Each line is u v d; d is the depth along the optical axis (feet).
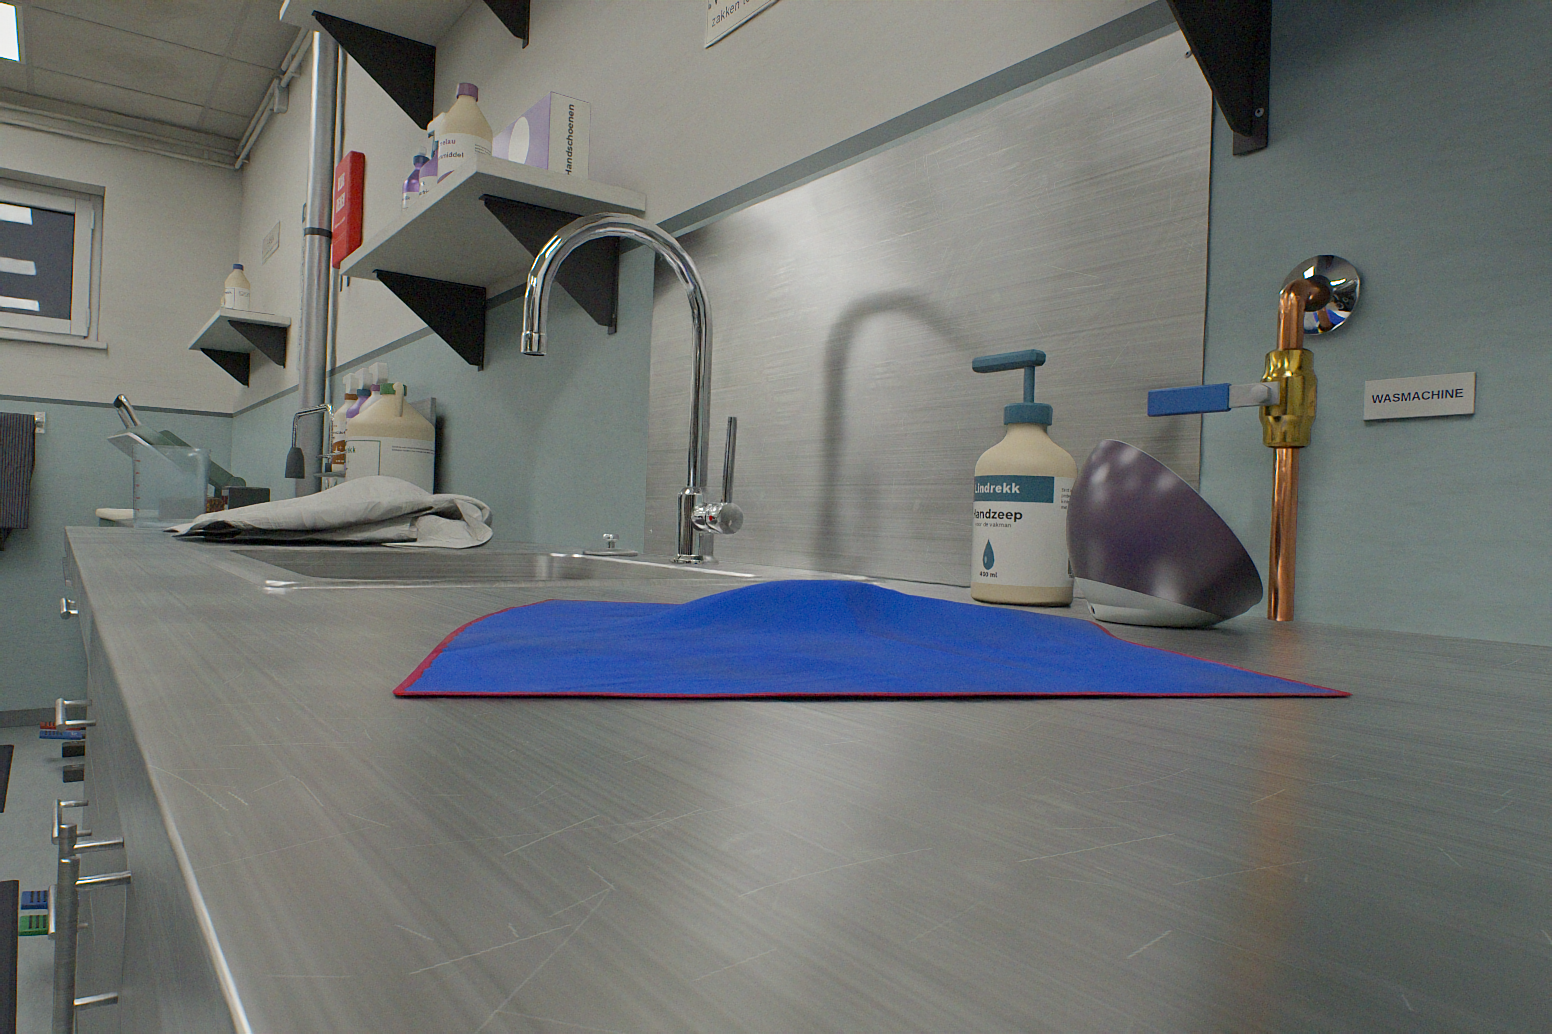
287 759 0.675
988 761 0.745
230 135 14.984
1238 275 2.285
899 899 0.464
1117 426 2.524
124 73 12.920
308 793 0.598
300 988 0.357
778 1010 0.354
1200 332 2.349
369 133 8.906
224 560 2.651
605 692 0.950
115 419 14.348
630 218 3.385
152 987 1.937
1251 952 0.419
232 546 3.489
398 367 7.893
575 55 5.327
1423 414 1.955
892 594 1.639
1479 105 1.904
